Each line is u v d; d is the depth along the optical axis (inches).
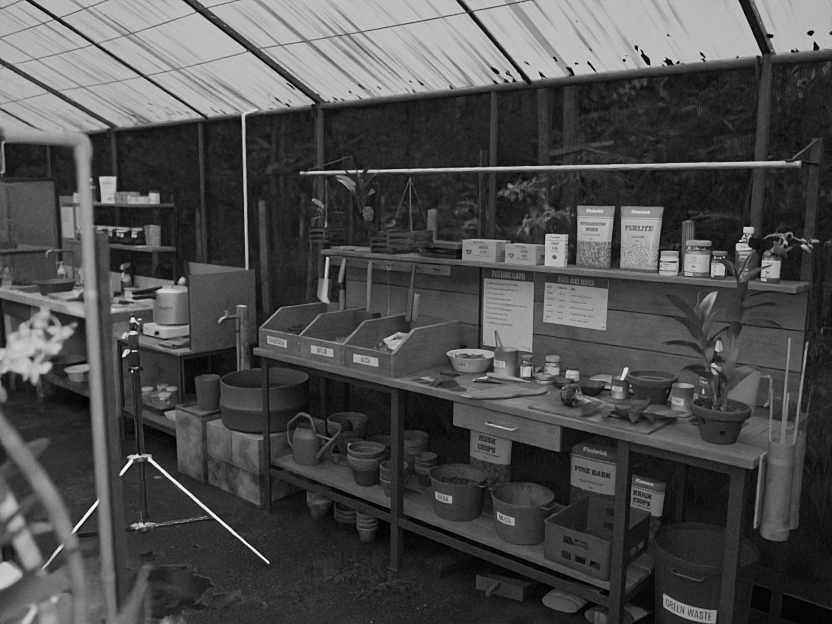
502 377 122.79
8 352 45.62
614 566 100.67
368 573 127.63
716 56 112.18
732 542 89.66
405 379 123.14
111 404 51.15
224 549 135.89
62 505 38.15
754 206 108.67
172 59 171.20
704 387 106.14
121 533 52.72
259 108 184.74
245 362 177.70
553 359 123.51
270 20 141.22
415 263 139.15
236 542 138.70
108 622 51.96
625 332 120.45
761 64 106.02
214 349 179.88
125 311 195.69
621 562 99.90
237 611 115.54
